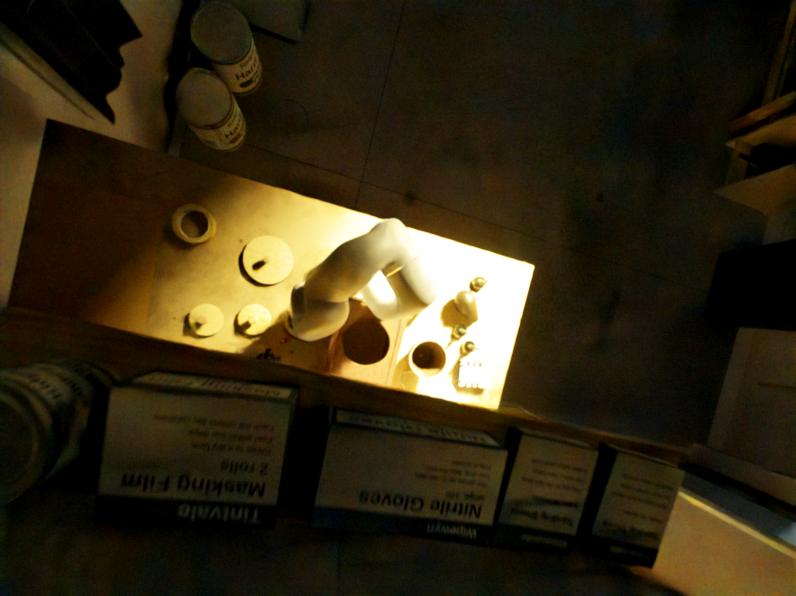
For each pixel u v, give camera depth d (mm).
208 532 415
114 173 972
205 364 436
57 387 335
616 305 2140
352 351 1106
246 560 387
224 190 1024
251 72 1592
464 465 431
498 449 439
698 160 2166
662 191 2138
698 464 2253
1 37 825
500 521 485
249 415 363
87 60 1021
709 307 2222
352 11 1755
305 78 1739
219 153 1696
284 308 1077
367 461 409
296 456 464
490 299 1192
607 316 2134
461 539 438
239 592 344
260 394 383
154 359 426
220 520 366
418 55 1827
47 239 954
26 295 956
